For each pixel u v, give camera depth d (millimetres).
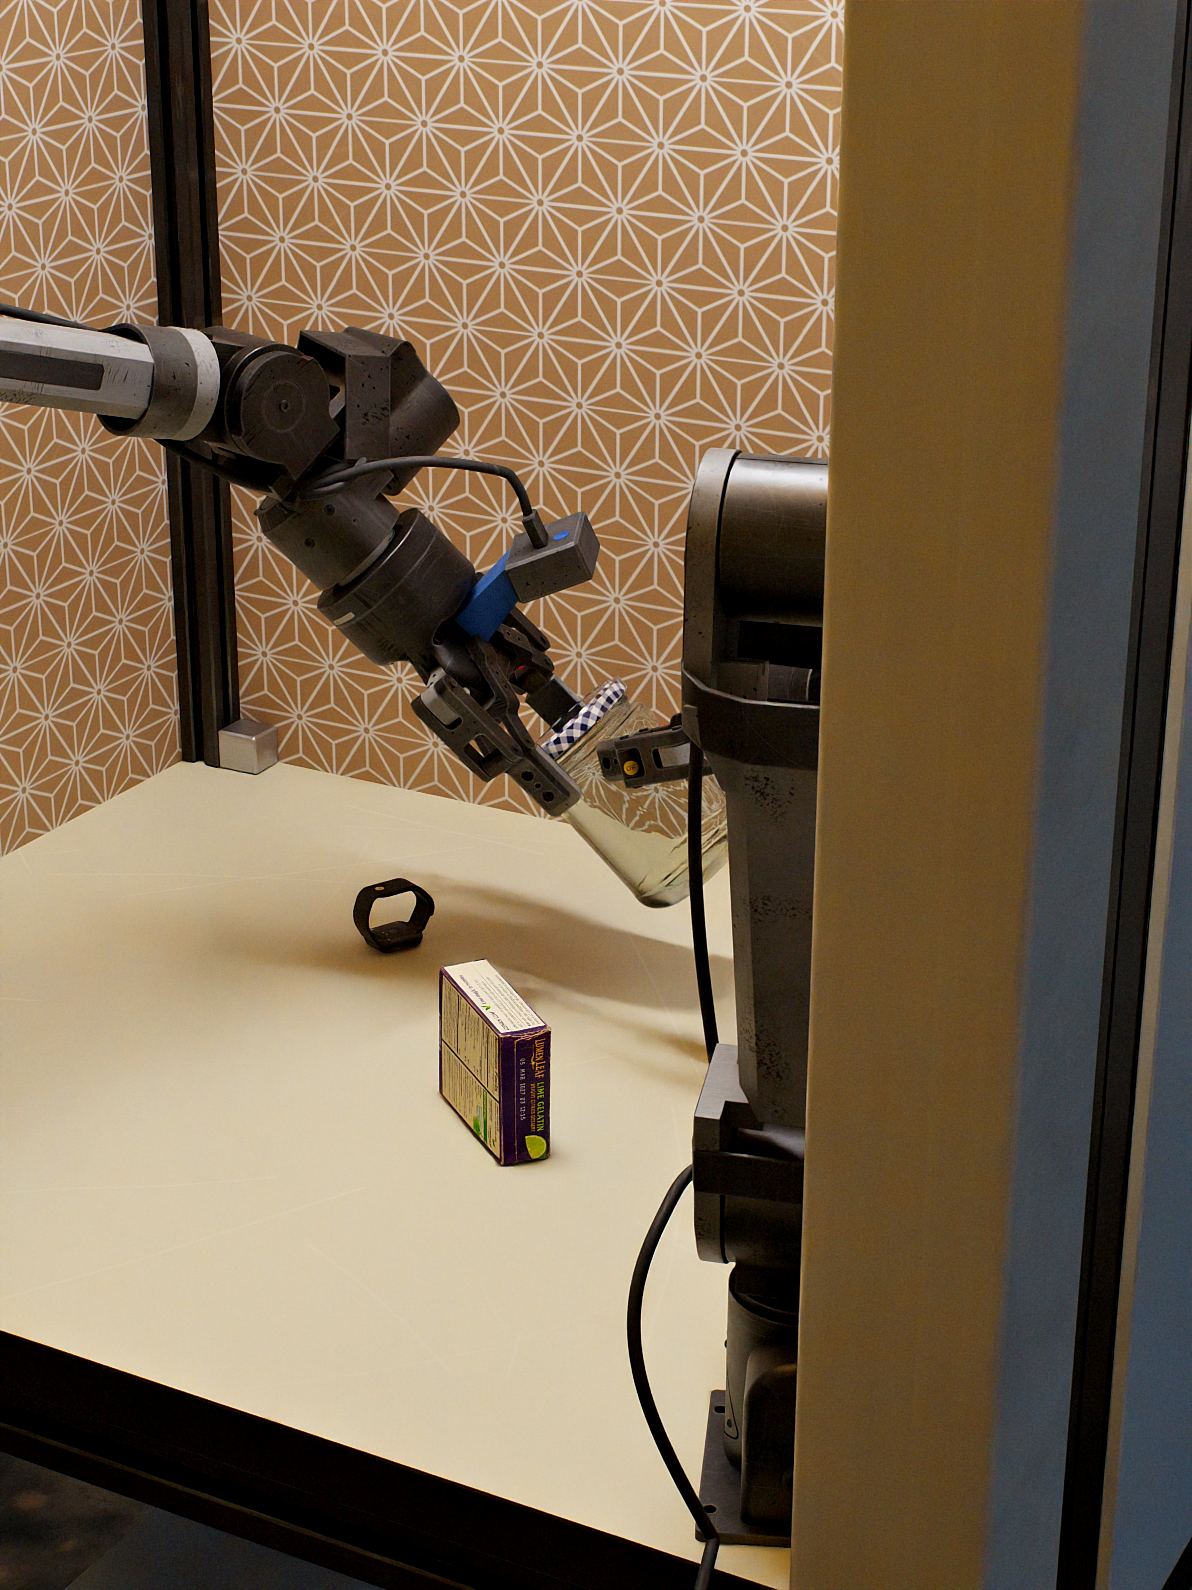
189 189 1778
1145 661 917
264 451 1434
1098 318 782
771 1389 1122
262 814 1846
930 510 801
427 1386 1246
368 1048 1542
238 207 1800
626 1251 1350
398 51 1708
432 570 1498
